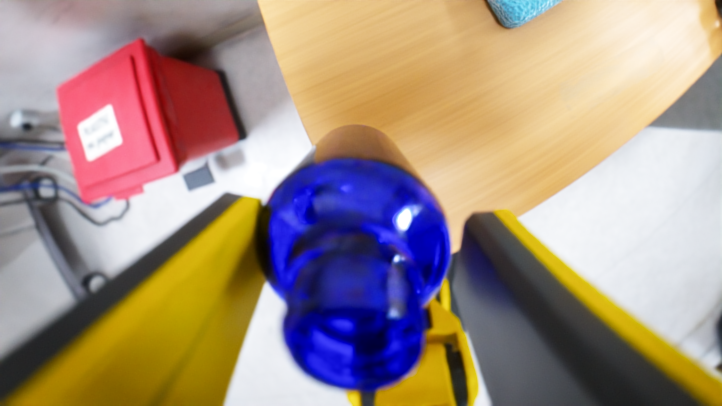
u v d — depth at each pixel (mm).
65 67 571
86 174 439
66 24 459
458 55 173
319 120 157
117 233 732
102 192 446
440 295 573
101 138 474
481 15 180
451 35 176
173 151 520
